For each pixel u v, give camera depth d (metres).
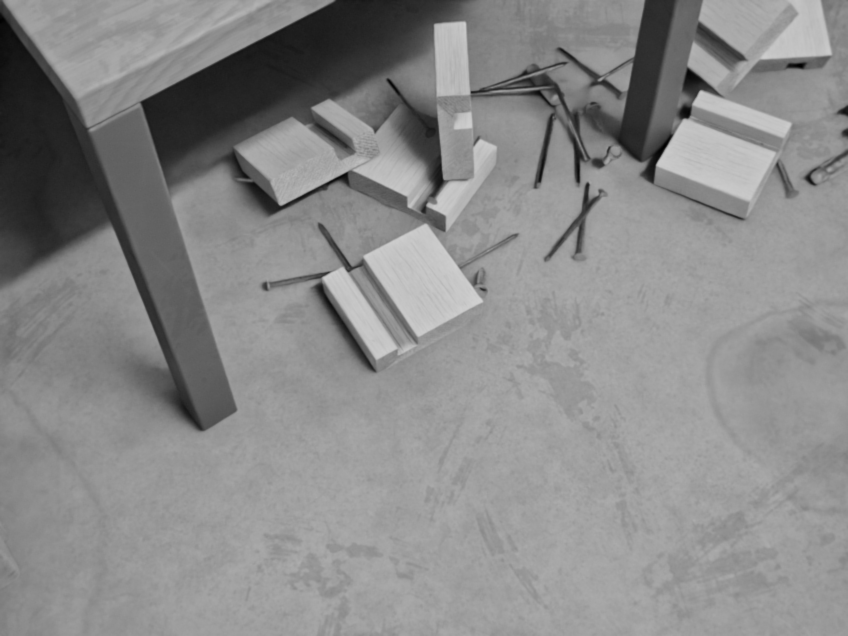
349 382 0.738
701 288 0.768
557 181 0.814
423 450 0.713
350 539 0.685
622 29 0.887
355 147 0.783
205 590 0.670
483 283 0.765
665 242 0.787
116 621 0.662
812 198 0.803
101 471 0.710
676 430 0.716
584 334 0.752
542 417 0.722
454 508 0.693
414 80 0.864
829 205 0.800
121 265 0.786
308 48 0.883
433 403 0.729
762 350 0.743
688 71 0.864
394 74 0.868
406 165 0.799
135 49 0.480
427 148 0.806
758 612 0.657
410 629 0.657
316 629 0.658
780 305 0.760
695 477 0.700
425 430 0.720
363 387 0.736
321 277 0.778
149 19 0.488
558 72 0.866
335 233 0.796
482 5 0.902
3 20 0.906
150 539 0.687
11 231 0.803
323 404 0.730
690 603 0.660
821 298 0.762
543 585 0.668
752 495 0.693
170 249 0.573
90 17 0.490
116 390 0.738
